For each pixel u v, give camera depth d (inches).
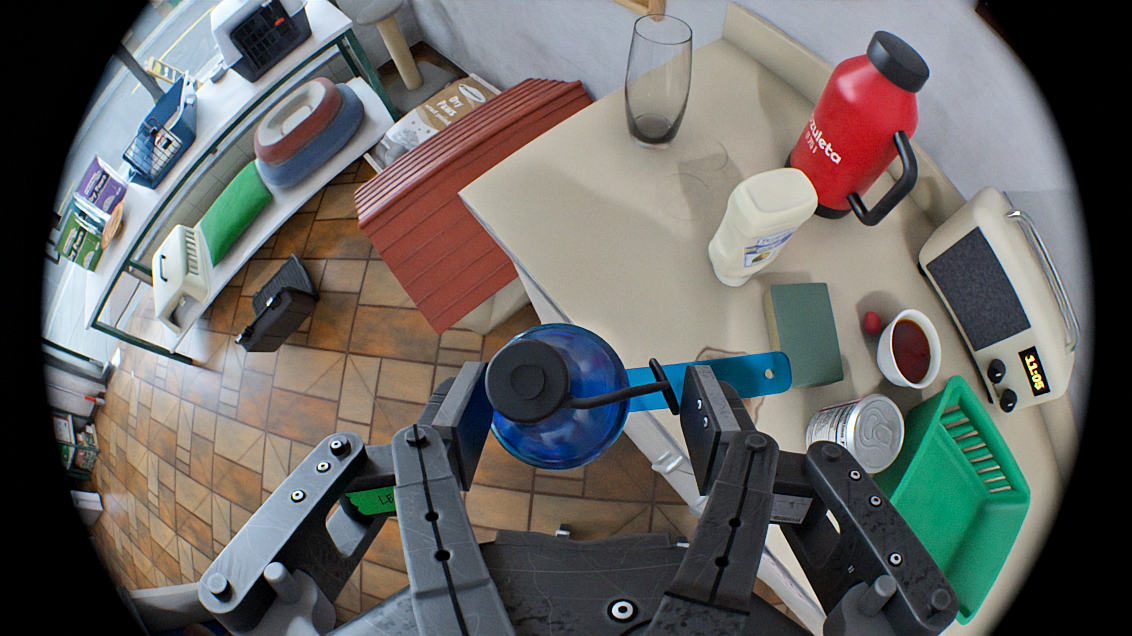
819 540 3.12
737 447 3.46
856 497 2.66
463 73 66.37
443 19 54.87
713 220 17.09
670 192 17.61
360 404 52.21
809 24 15.84
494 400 4.01
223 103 36.86
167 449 51.96
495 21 43.57
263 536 2.26
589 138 18.75
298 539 2.42
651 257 16.80
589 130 18.90
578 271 16.85
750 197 10.87
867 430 10.83
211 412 53.46
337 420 51.77
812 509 3.19
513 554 2.52
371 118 59.15
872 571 2.08
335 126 53.67
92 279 32.46
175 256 49.29
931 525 12.12
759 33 18.19
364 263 58.25
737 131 18.43
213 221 52.60
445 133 44.25
